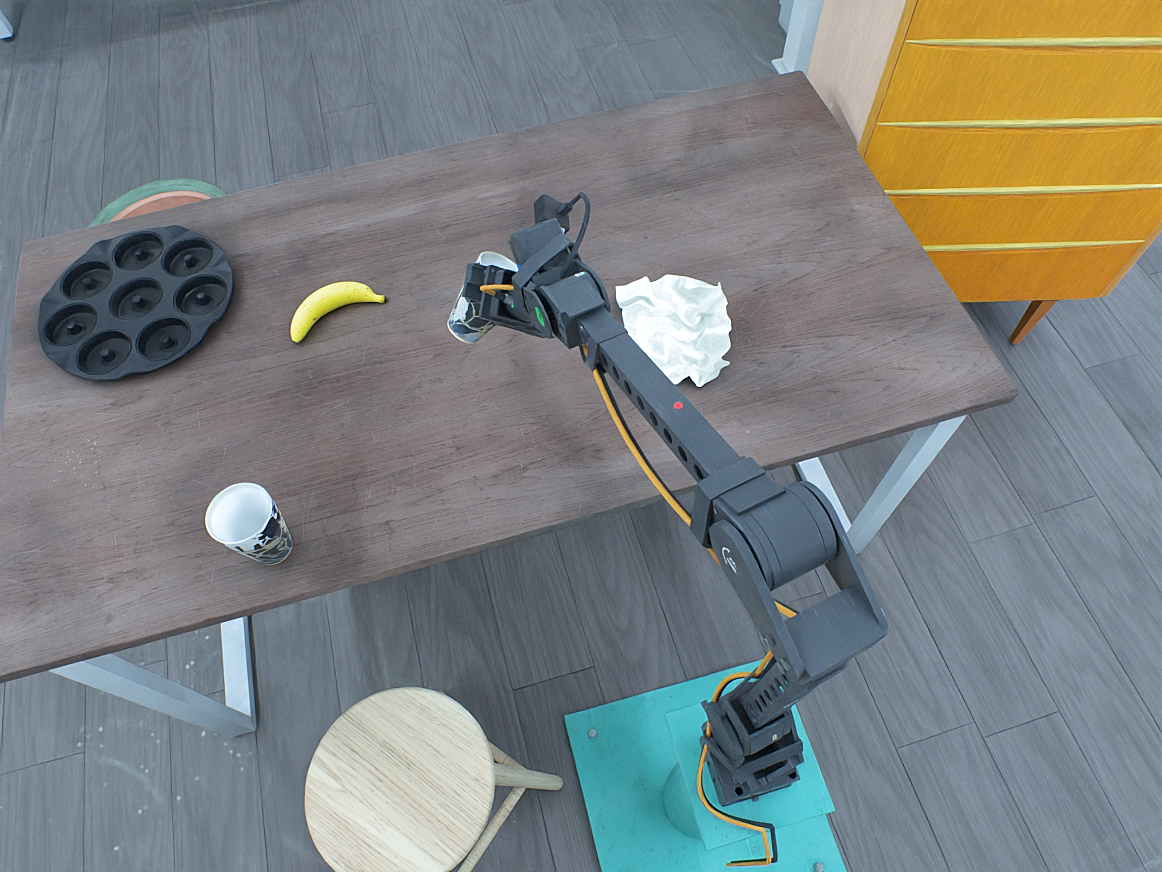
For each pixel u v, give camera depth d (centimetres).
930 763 158.3
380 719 122.7
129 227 137.0
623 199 136.7
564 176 139.9
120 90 273.6
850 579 59.6
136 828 156.1
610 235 132.6
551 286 86.3
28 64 283.5
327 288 123.4
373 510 108.5
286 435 114.9
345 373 120.1
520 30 283.1
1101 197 158.1
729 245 130.8
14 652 99.8
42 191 249.1
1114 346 207.7
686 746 103.5
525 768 145.7
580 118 147.6
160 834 155.4
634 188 138.0
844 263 128.2
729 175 139.0
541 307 84.8
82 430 116.3
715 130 144.9
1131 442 193.2
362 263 131.1
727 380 117.5
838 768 158.4
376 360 121.1
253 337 124.0
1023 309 214.5
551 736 163.1
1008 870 148.2
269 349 122.8
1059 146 146.5
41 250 135.0
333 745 120.8
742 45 275.3
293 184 141.0
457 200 137.7
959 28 125.2
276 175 249.0
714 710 88.6
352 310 126.1
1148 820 151.5
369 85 270.0
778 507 58.5
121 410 117.9
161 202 205.8
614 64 271.8
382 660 171.9
